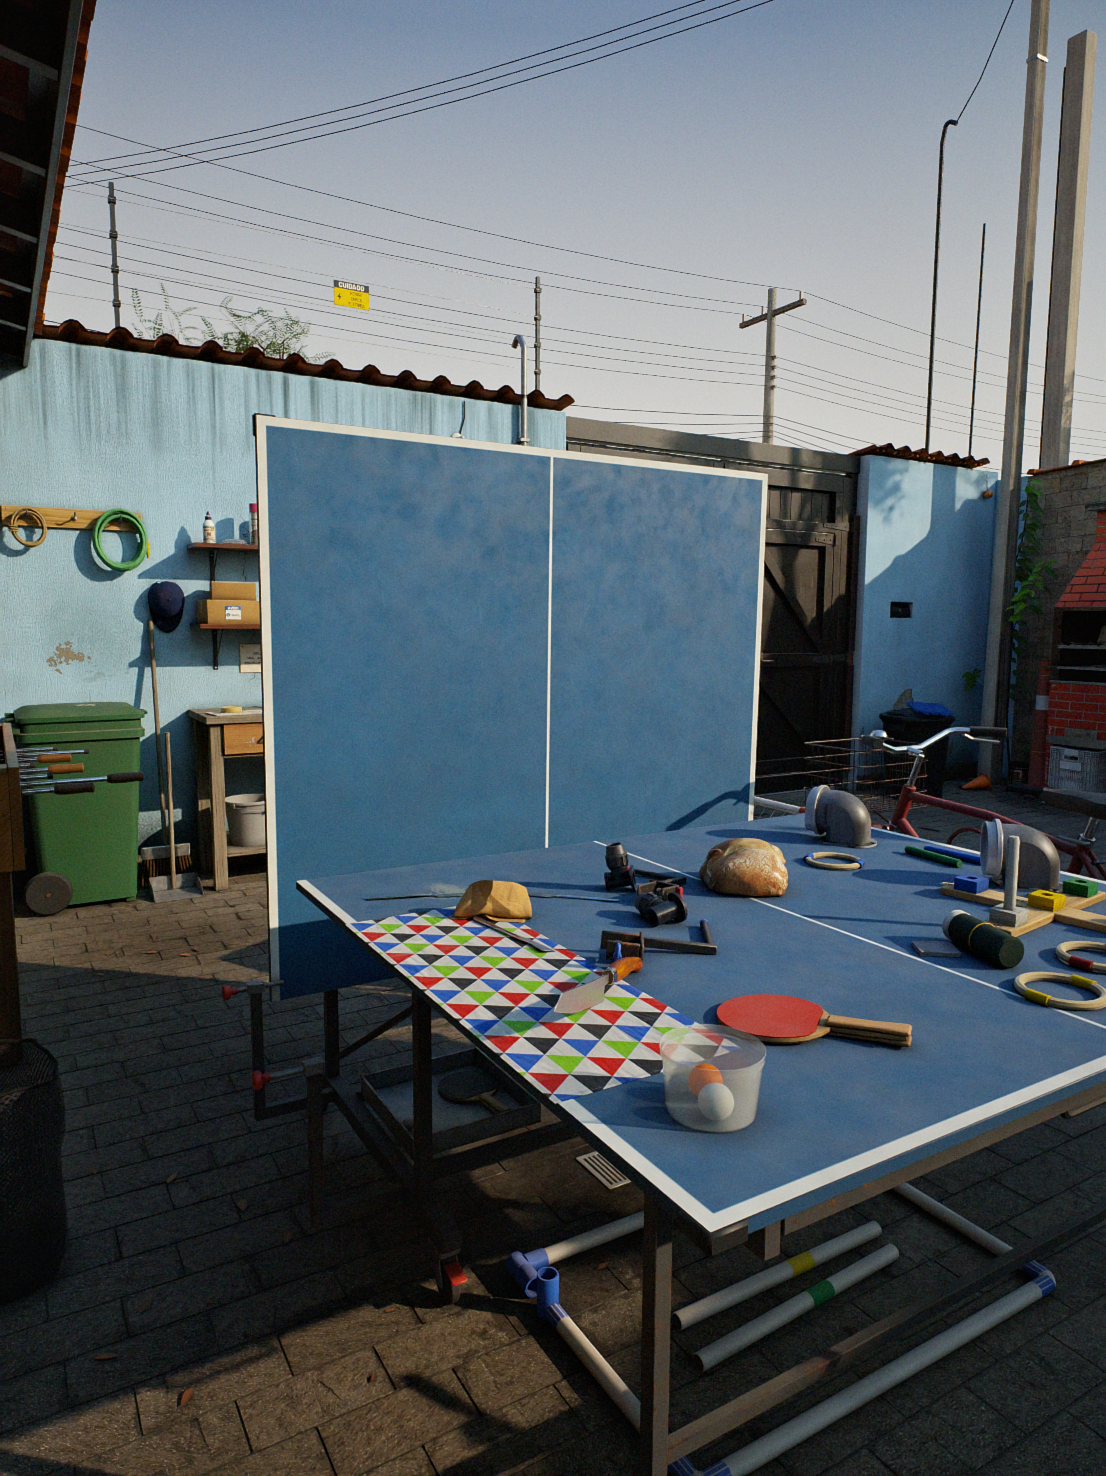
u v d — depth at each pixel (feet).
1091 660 23.969
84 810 14.024
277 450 6.997
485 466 7.867
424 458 7.587
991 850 6.527
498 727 8.224
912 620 25.292
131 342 15.045
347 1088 7.753
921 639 25.555
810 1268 6.321
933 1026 4.294
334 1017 7.901
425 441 7.574
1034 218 24.134
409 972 4.912
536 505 8.154
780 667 23.638
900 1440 5.031
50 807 13.785
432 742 7.920
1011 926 5.571
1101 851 18.293
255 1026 7.359
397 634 7.648
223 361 15.976
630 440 20.488
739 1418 4.325
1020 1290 6.022
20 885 15.030
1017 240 24.217
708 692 9.386
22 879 14.867
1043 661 24.357
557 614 8.392
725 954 5.216
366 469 7.356
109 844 14.270
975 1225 6.673
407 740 7.803
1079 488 24.505
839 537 24.043
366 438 7.327
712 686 9.403
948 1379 5.441
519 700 8.299
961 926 5.280
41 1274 6.118
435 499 7.676
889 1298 6.095
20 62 6.738
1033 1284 6.078
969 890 6.278
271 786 7.273
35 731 13.531
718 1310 5.910
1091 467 24.207
